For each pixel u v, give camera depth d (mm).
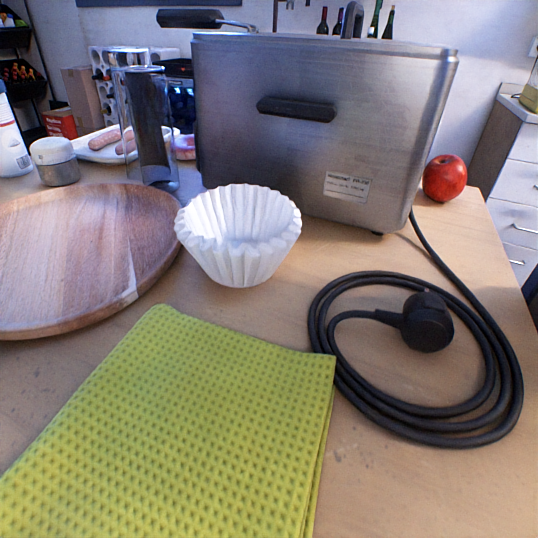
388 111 303
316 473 182
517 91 1605
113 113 2491
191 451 187
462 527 165
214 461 183
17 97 2686
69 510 161
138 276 304
